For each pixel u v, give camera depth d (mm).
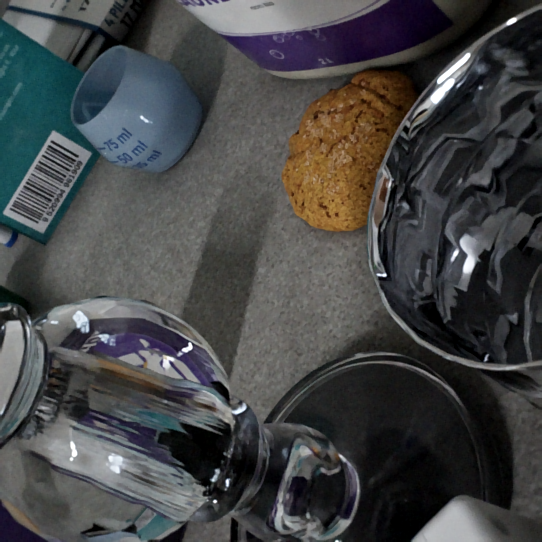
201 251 466
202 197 487
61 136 583
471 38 384
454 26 378
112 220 551
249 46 442
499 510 191
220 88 523
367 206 373
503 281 296
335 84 442
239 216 454
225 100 513
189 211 491
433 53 394
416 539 189
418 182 262
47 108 570
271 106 475
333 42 403
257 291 418
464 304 273
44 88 564
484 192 281
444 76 251
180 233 488
